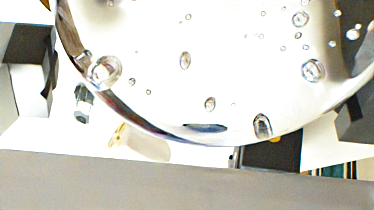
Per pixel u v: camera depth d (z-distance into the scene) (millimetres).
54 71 114
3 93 104
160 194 68
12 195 69
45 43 105
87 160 73
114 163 73
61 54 496
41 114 113
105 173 71
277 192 68
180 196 68
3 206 68
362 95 96
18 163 73
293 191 68
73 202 68
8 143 728
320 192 68
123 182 70
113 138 562
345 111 103
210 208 66
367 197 67
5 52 102
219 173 71
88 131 629
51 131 656
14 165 73
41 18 454
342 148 516
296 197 67
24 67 100
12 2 444
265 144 421
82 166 72
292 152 412
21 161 73
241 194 67
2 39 104
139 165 72
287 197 67
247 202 67
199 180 70
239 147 441
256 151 419
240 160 427
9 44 103
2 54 101
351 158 529
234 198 67
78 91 527
